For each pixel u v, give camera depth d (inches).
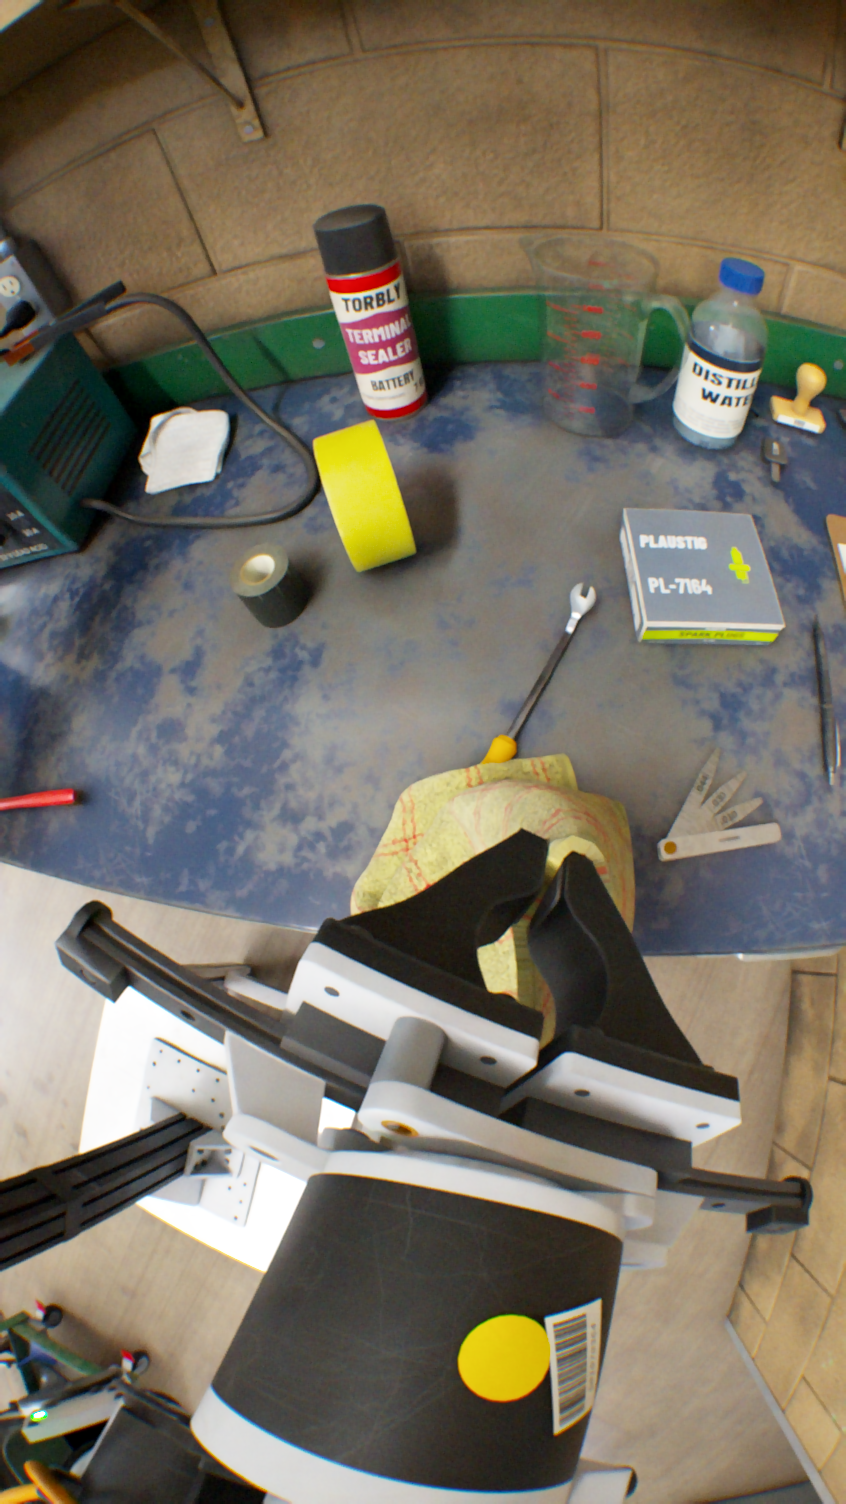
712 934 12.20
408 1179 2.31
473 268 16.95
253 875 14.66
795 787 13.00
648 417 18.29
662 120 9.34
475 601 16.46
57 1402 2.54
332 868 14.40
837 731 12.88
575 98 9.34
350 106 10.33
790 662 14.18
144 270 16.37
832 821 12.46
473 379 20.36
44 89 6.79
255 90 9.34
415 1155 2.76
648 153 10.77
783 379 17.86
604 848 6.64
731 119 8.38
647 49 6.84
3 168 9.44
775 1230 2.92
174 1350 31.06
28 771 17.29
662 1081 3.18
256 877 14.63
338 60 8.54
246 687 16.74
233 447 21.21
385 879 13.34
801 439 17.04
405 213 14.73
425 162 12.57
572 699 14.93
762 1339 20.01
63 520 19.00
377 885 13.30
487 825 9.73
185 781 15.99
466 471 18.41
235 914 14.35
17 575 21.44
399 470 18.93
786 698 13.86
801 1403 11.07
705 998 39.55
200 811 15.57
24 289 14.41
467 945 4.22
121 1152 18.75
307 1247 2.09
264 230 15.30
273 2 5.93
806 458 16.67
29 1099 44.05
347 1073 3.25
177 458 20.89
